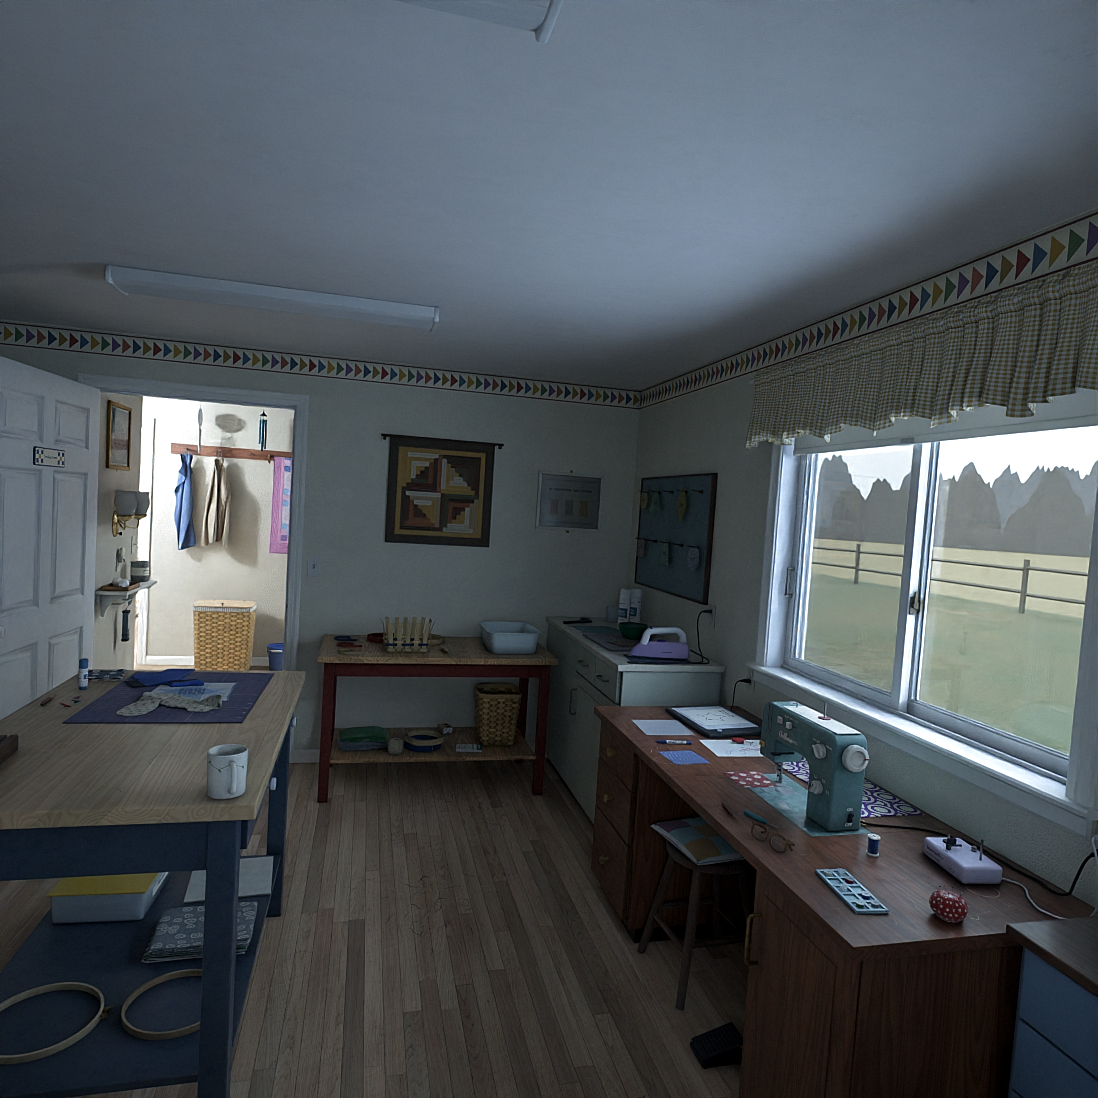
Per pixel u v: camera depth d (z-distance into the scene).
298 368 4.160
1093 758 1.667
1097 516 1.690
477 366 4.253
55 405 3.491
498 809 3.815
